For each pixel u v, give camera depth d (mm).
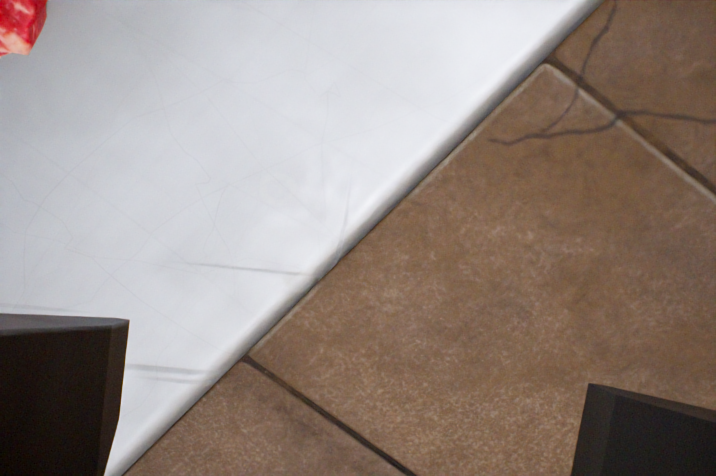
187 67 273
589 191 1166
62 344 145
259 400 1286
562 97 1133
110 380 164
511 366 1246
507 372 1249
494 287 1213
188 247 290
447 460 1295
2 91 279
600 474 162
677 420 145
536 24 263
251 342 300
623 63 1115
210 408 1295
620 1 1093
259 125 277
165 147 281
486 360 1246
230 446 1311
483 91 270
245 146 279
